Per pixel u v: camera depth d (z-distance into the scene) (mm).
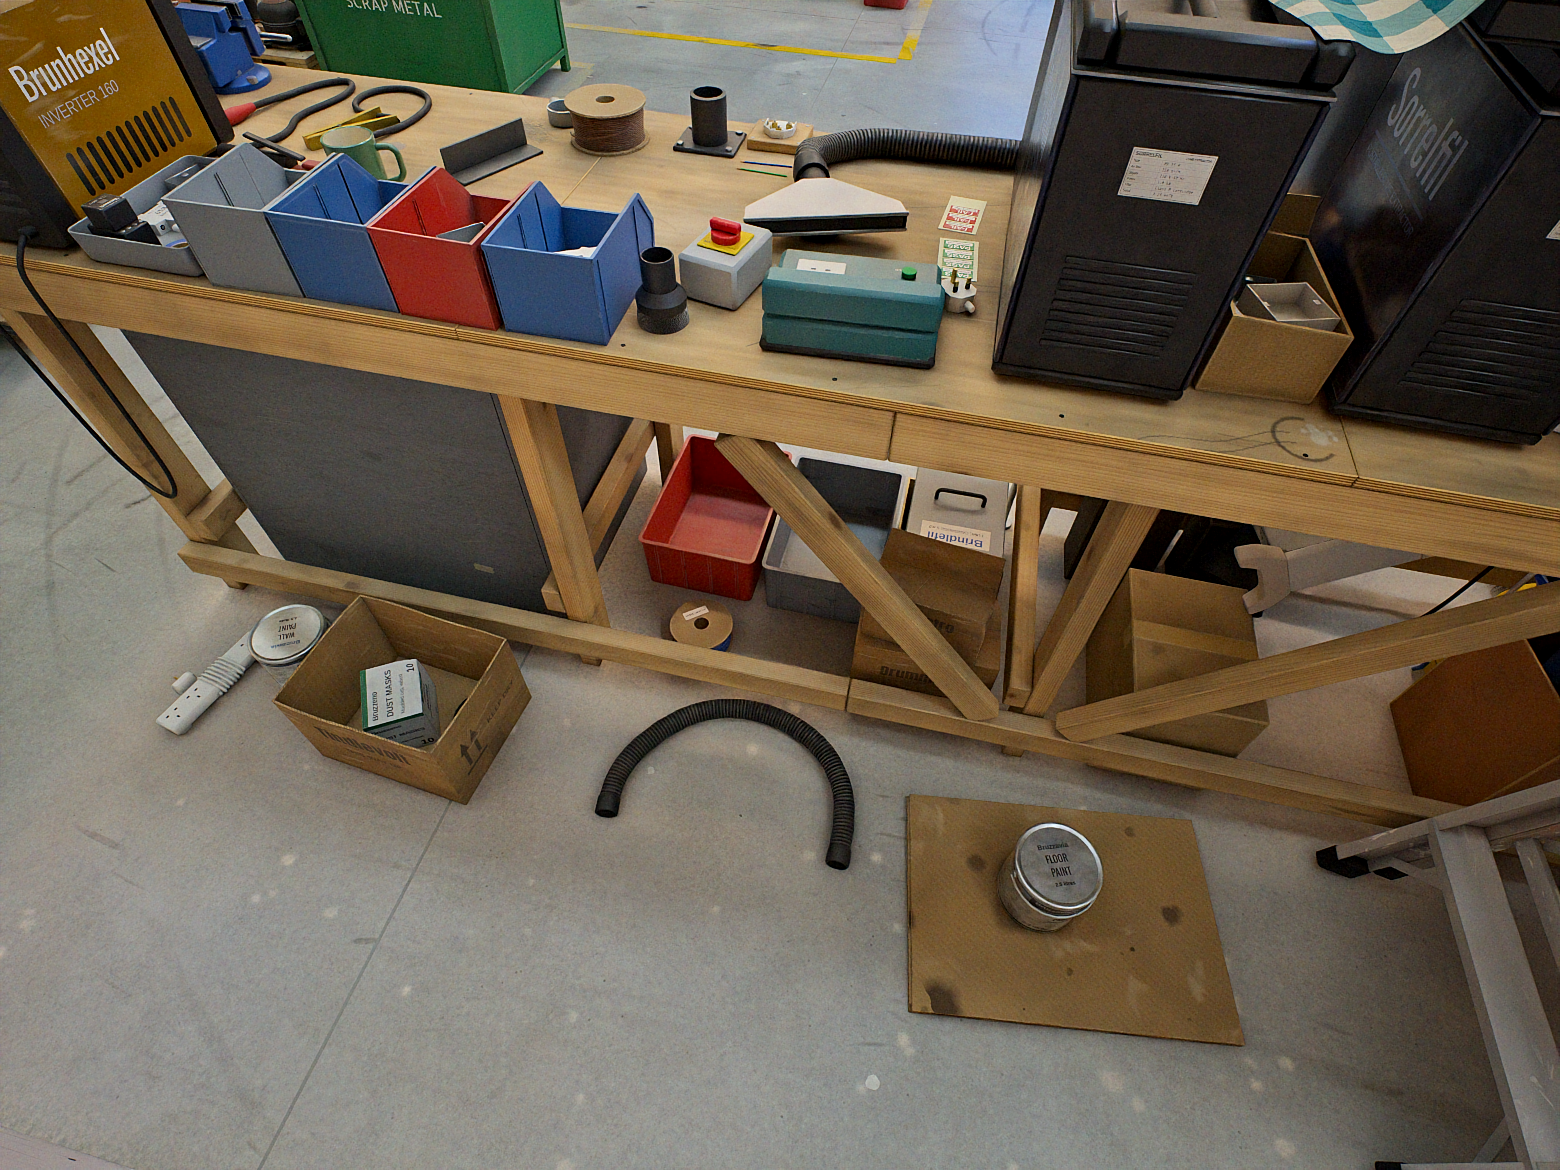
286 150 1392
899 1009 1465
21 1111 1340
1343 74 757
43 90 1157
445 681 1873
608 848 1639
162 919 1534
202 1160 1304
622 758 1717
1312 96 771
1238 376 1065
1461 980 1518
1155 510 1166
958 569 1594
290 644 1746
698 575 2001
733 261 1142
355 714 1814
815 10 4905
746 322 1170
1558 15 724
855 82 4205
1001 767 1772
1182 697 1421
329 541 1938
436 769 1561
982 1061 1416
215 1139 1322
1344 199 1129
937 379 1095
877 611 1430
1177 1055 1429
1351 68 1196
